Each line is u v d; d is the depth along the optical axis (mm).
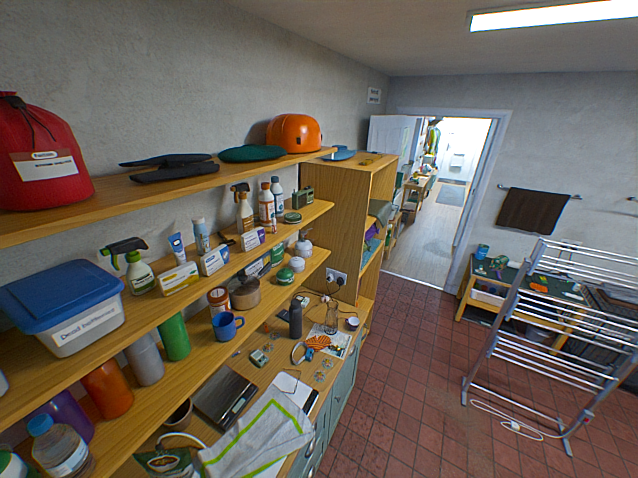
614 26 941
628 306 2014
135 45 653
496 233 2621
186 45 762
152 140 743
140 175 599
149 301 667
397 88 2559
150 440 966
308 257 1475
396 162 1752
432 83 2401
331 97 1608
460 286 2955
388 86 2576
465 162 8015
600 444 1725
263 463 906
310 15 932
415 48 1374
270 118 1162
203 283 741
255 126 1092
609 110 1925
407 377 2116
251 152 880
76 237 642
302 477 1199
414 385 2056
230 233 1033
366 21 976
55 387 464
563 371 2208
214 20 819
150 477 847
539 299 2470
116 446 641
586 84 1931
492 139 2371
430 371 2171
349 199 1374
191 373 821
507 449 1683
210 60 840
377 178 1862
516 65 1760
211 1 796
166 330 789
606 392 1468
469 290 2507
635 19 867
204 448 931
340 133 1853
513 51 1368
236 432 988
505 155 2338
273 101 1152
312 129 1070
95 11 573
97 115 620
